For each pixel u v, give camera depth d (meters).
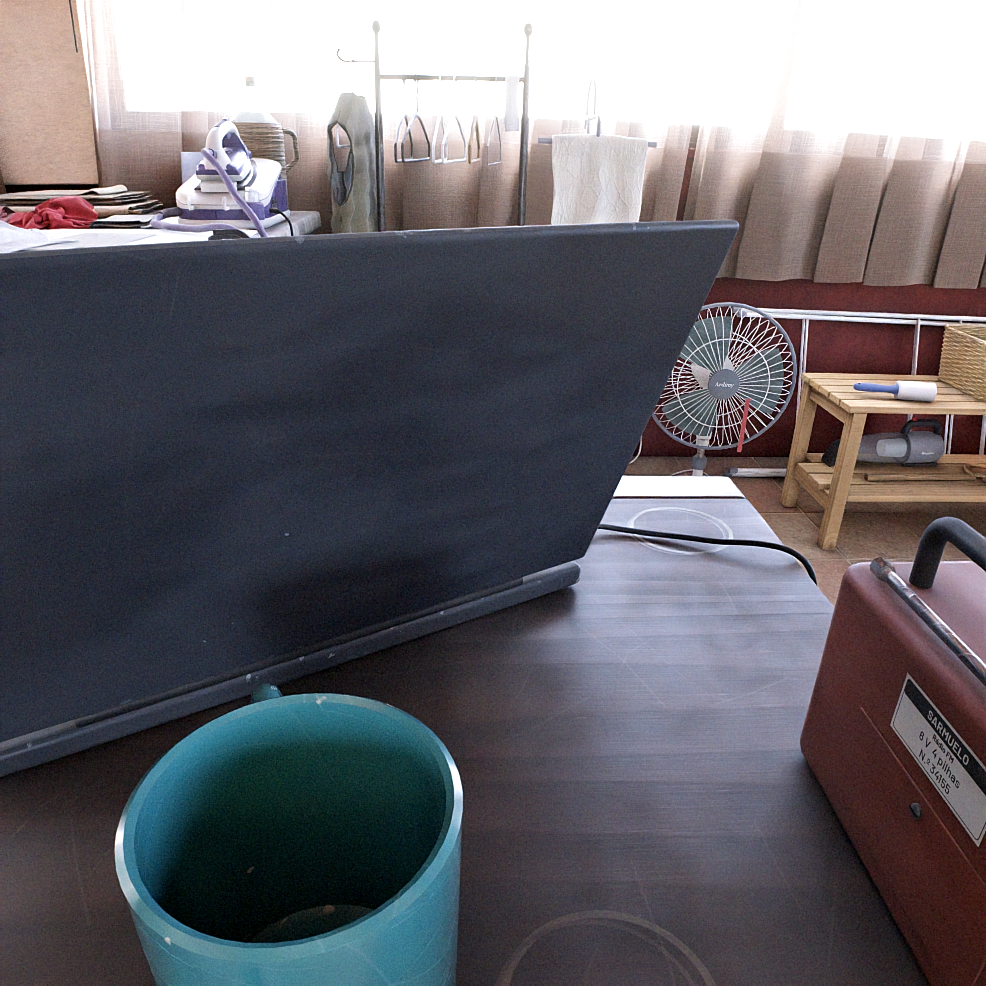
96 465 0.219
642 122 2.298
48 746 0.296
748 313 2.586
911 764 0.237
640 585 0.442
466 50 2.210
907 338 2.729
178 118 2.259
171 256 0.188
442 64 2.203
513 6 2.146
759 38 2.227
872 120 2.327
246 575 0.289
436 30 2.163
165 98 2.226
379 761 0.215
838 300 2.658
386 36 2.190
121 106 2.199
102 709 0.302
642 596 0.431
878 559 0.268
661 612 0.417
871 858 0.259
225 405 0.228
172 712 0.322
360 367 0.245
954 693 0.218
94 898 0.248
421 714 0.338
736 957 0.237
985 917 0.199
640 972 0.232
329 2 2.158
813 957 0.237
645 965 0.234
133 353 0.201
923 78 2.287
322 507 0.284
